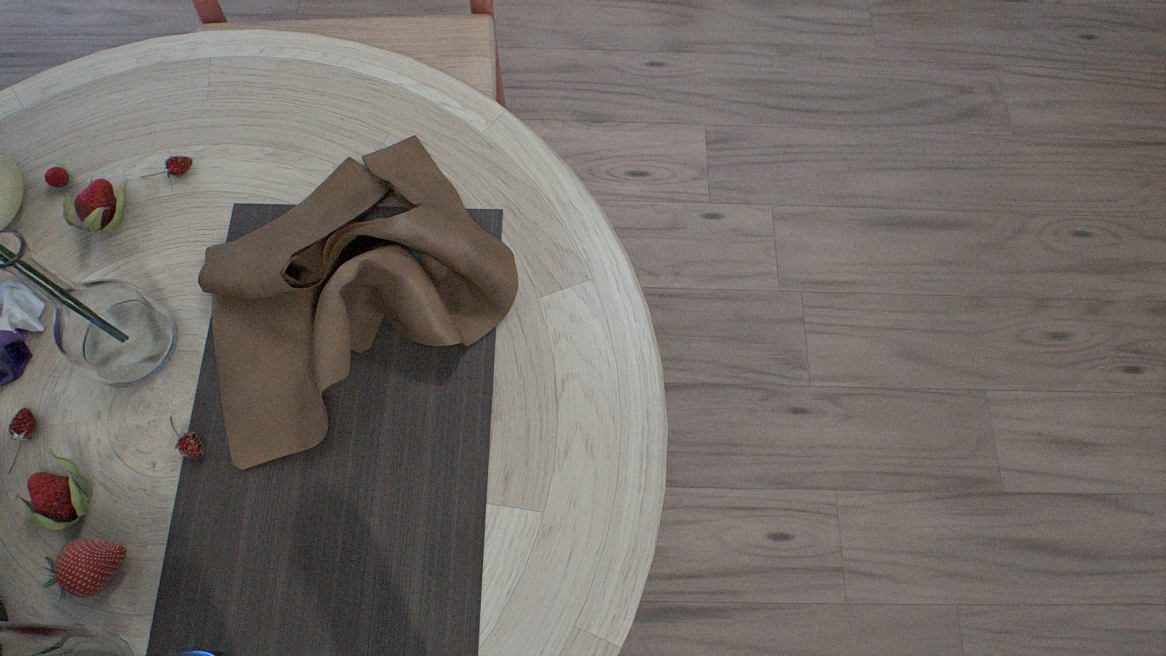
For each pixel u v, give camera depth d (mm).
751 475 1296
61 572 474
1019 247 1466
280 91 652
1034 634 1212
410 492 532
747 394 1347
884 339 1391
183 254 595
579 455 545
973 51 1637
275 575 510
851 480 1297
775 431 1324
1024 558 1255
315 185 619
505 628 503
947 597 1231
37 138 631
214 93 650
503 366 568
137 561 512
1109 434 1335
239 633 496
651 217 1470
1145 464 1317
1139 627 1219
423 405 555
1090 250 1468
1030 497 1292
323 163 627
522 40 1618
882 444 1320
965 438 1327
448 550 519
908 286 1430
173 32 1608
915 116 1571
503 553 520
